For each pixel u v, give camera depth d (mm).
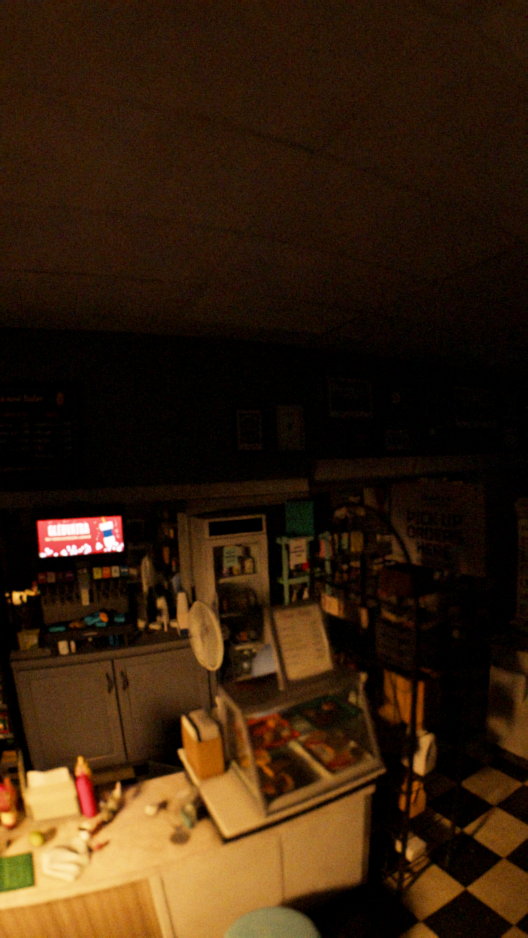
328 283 2417
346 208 1637
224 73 927
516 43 770
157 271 2141
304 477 3729
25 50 748
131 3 680
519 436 5262
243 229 1787
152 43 803
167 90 969
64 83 882
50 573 2446
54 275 2038
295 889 1408
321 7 727
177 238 1822
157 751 2706
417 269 2219
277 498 3912
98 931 1140
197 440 3314
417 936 1298
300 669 1634
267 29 790
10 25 667
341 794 1513
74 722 2472
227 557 3259
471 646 1721
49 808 1317
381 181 1436
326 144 1240
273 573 3759
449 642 1753
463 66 875
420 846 1714
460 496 1999
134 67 872
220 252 1990
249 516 3362
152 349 3177
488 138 1155
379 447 4123
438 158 1286
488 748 2660
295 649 1662
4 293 2153
